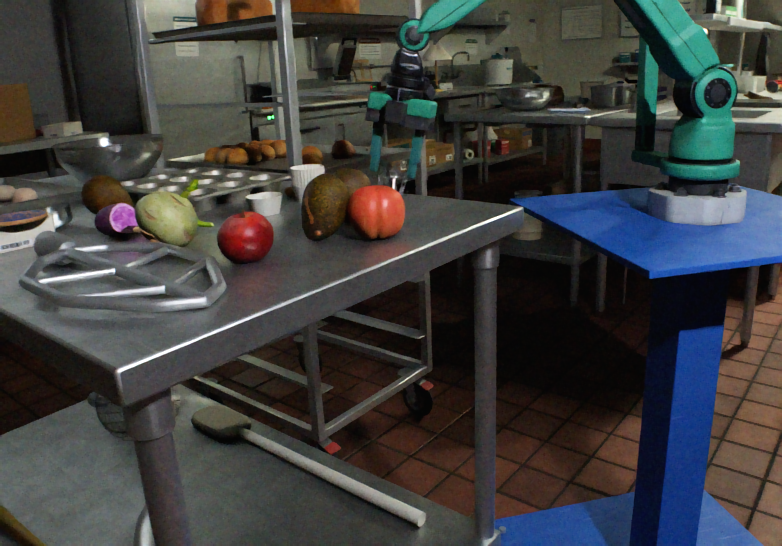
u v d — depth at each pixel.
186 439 1.704
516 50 7.475
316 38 5.367
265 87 4.971
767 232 1.050
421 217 1.078
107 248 0.907
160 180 1.390
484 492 1.259
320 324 1.764
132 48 3.369
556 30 8.308
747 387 2.304
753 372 2.407
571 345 2.733
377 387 2.462
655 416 1.298
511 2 7.713
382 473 1.935
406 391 2.240
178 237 0.923
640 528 1.391
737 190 1.146
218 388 2.103
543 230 3.535
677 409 1.241
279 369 1.950
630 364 2.533
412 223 1.040
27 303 0.751
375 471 1.946
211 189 1.257
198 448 1.660
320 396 1.793
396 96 1.073
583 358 2.608
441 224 1.025
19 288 0.809
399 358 2.270
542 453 1.990
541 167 7.241
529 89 3.388
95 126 3.819
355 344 2.397
